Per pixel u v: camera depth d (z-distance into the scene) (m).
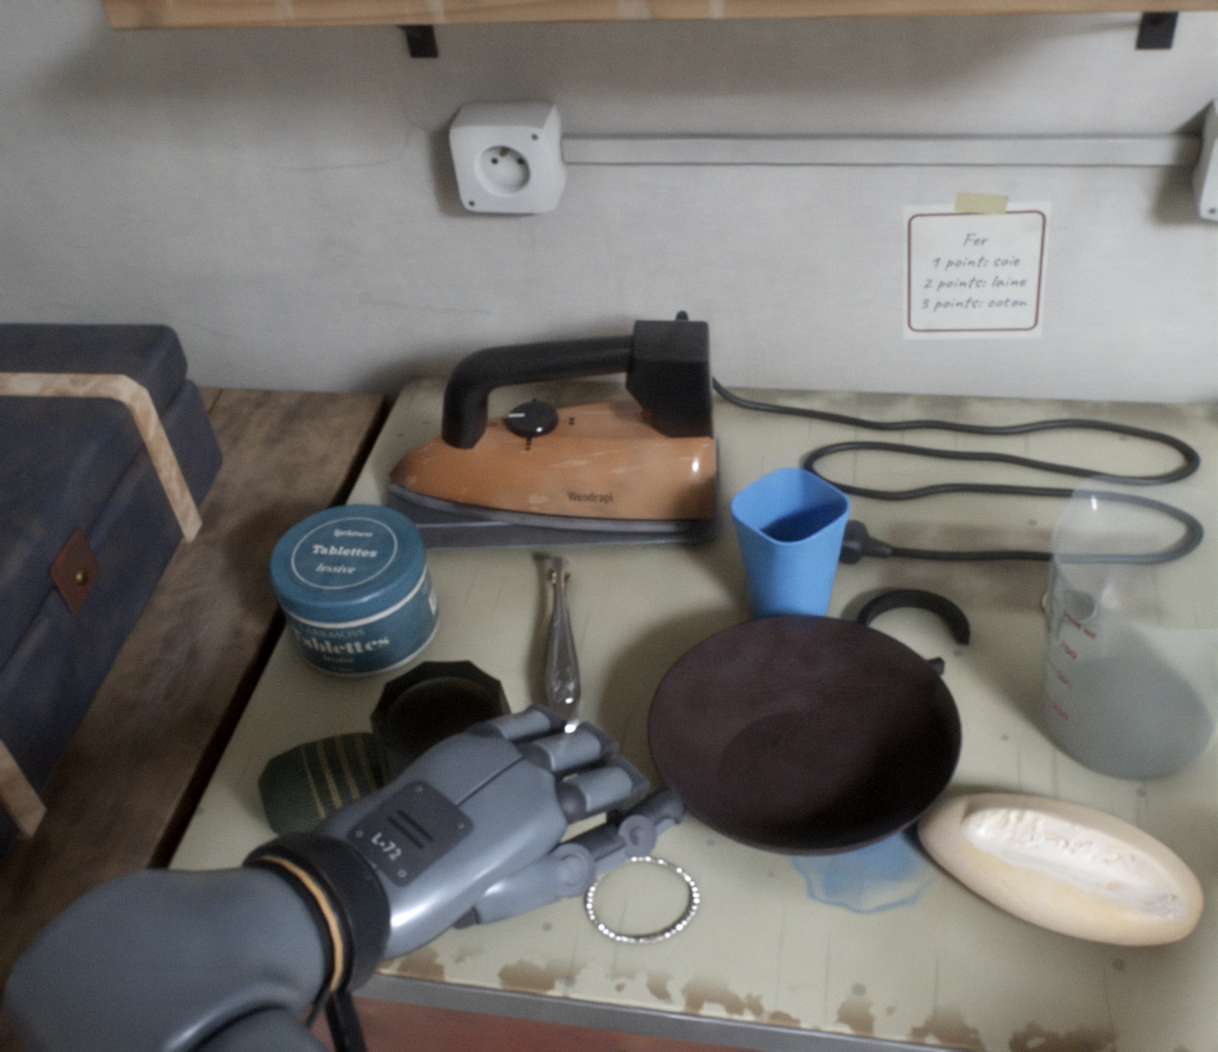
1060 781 0.815
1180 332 1.020
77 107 1.061
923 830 0.777
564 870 0.564
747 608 0.944
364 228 1.091
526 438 0.986
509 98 0.987
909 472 1.031
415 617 0.919
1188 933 0.717
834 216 1.006
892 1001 0.724
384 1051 0.869
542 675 0.916
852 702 0.861
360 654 0.912
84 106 1.059
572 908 0.783
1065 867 0.731
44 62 1.038
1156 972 0.721
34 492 0.906
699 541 0.984
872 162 0.958
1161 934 0.709
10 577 0.855
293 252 1.120
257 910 0.475
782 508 0.915
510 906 0.551
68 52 1.028
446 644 0.946
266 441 1.169
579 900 0.787
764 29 0.917
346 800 0.794
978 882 0.746
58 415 0.968
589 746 0.610
